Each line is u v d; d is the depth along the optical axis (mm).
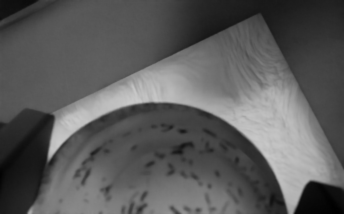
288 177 197
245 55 208
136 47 219
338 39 202
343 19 202
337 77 199
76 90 222
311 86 201
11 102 228
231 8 213
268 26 208
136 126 100
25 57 230
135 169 86
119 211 84
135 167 86
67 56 226
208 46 212
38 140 93
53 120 105
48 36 229
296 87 202
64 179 100
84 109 220
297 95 201
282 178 197
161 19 219
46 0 237
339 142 195
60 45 227
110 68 220
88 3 228
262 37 208
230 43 210
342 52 200
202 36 214
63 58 226
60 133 220
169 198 83
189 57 213
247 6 212
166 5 219
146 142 93
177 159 85
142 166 86
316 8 205
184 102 211
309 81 201
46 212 108
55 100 224
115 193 86
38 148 96
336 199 96
